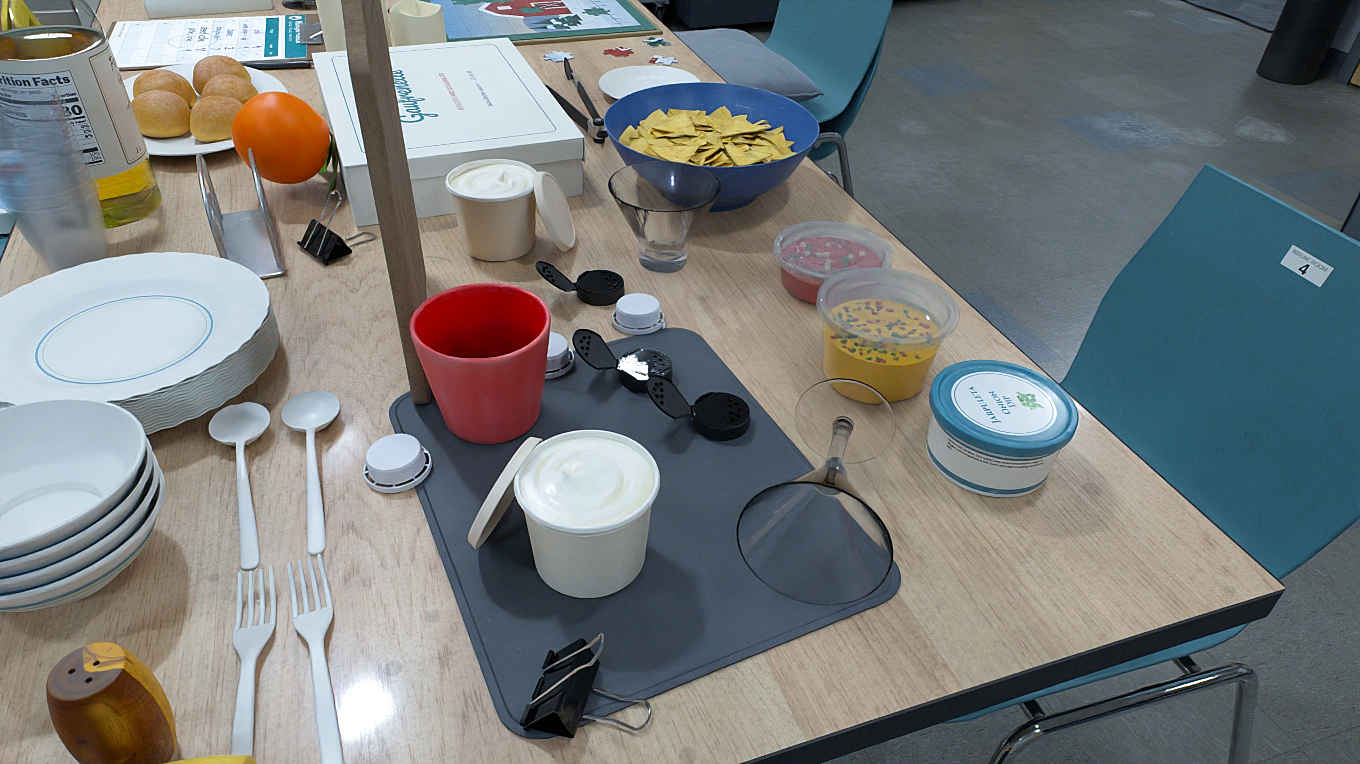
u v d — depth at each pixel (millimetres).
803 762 558
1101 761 1353
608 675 576
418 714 553
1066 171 2965
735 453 743
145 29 1482
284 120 992
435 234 1012
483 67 1219
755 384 819
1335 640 1542
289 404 756
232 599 616
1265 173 2991
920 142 3115
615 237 1021
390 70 798
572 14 1625
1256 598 648
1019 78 3636
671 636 600
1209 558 675
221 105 1143
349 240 995
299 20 1553
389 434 750
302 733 542
